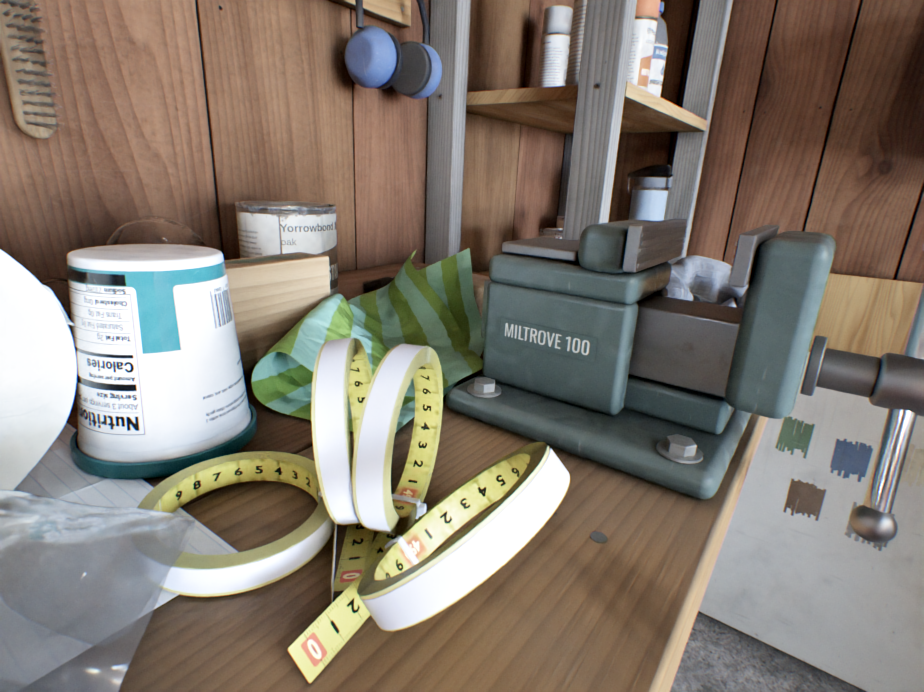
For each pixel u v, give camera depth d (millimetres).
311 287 440
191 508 250
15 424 243
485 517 151
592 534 243
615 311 307
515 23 1133
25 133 482
